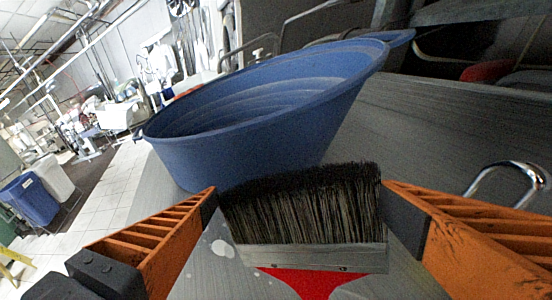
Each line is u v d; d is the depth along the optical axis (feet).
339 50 0.964
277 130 0.756
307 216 0.337
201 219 0.368
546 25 3.087
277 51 2.219
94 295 0.174
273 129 0.753
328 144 0.909
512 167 0.395
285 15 4.125
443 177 0.720
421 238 0.197
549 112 0.606
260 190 0.365
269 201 0.364
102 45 15.256
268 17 4.219
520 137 0.671
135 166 9.133
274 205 0.359
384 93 1.114
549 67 3.086
